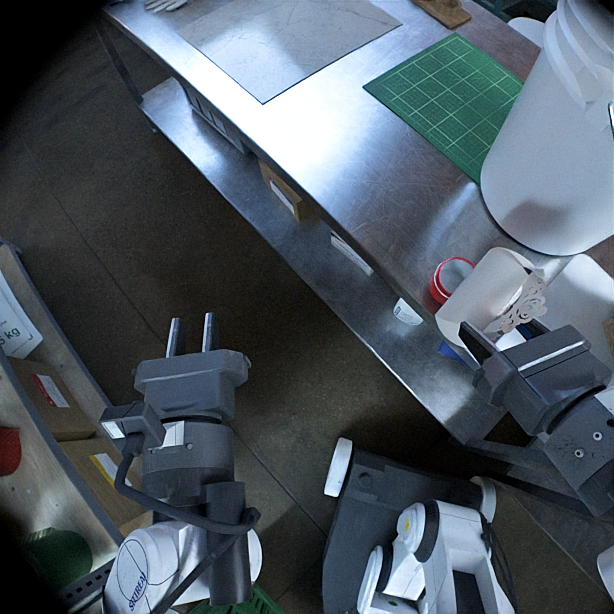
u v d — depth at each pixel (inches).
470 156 25.21
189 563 10.30
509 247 23.69
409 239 23.38
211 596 9.82
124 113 66.35
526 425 11.59
